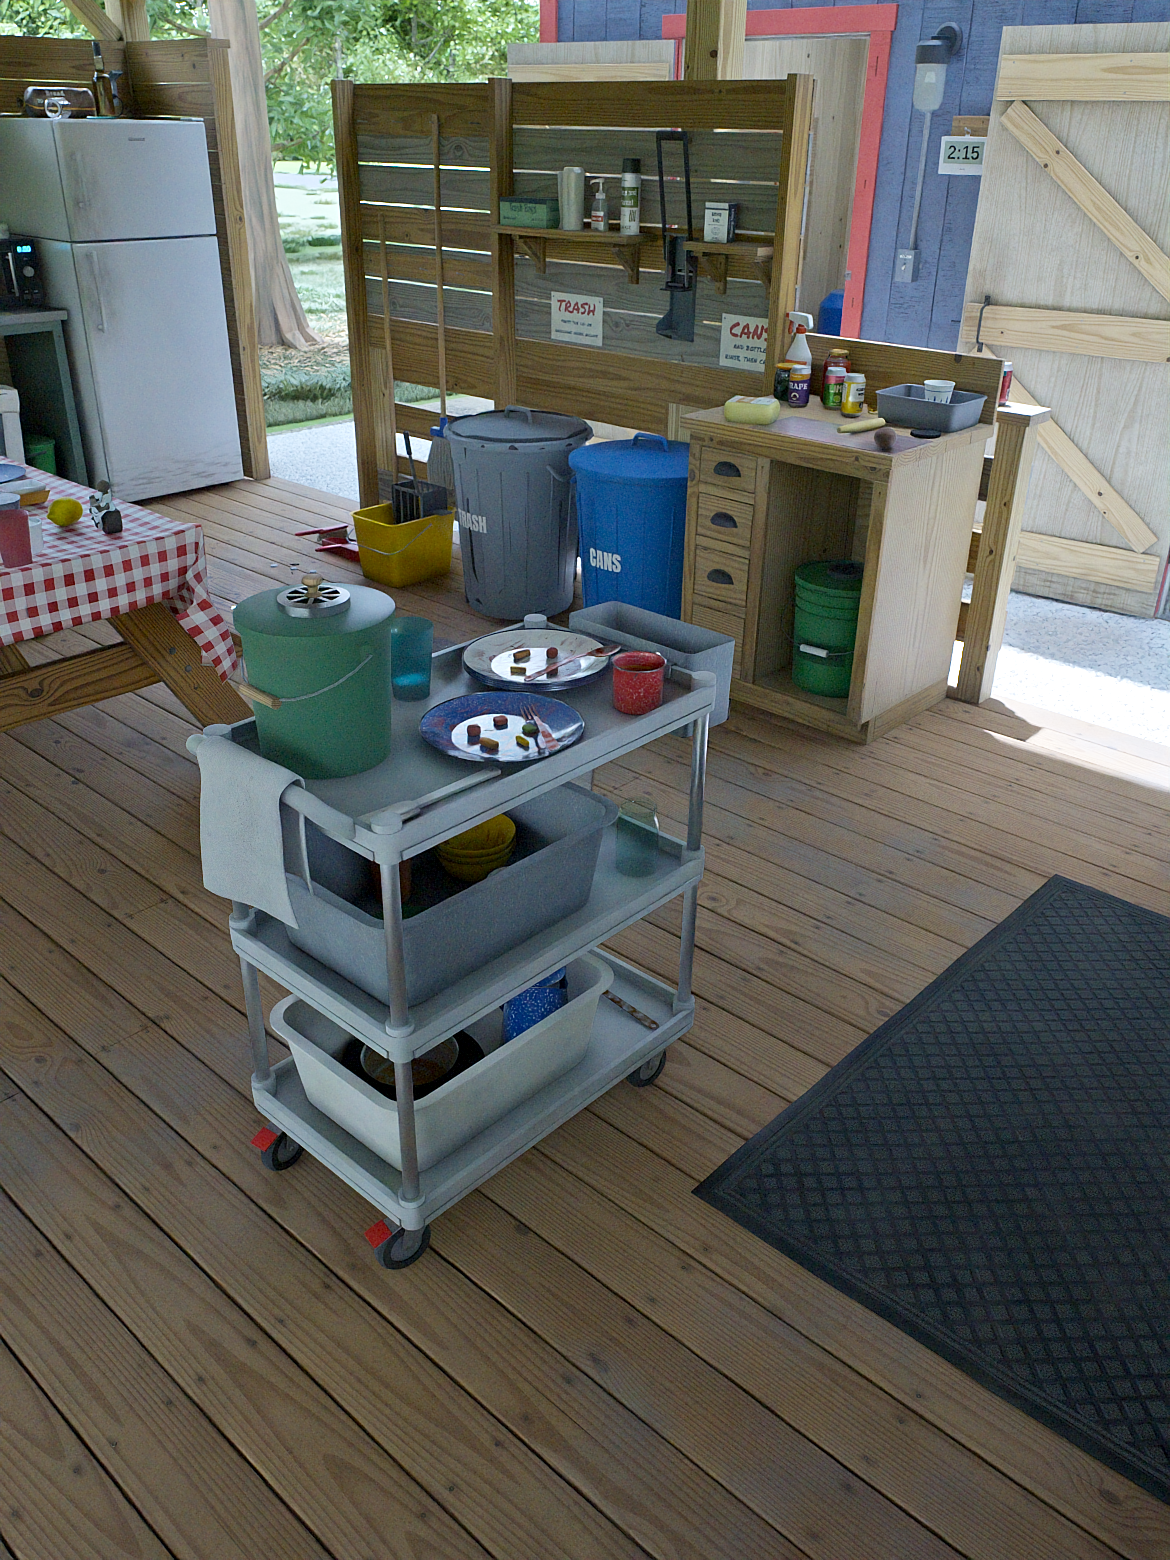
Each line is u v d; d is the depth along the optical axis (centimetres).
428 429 573.7
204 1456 180.6
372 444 579.3
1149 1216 222.4
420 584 520.9
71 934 294.9
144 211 569.9
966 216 497.4
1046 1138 239.2
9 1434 183.1
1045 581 513.4
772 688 402.9
